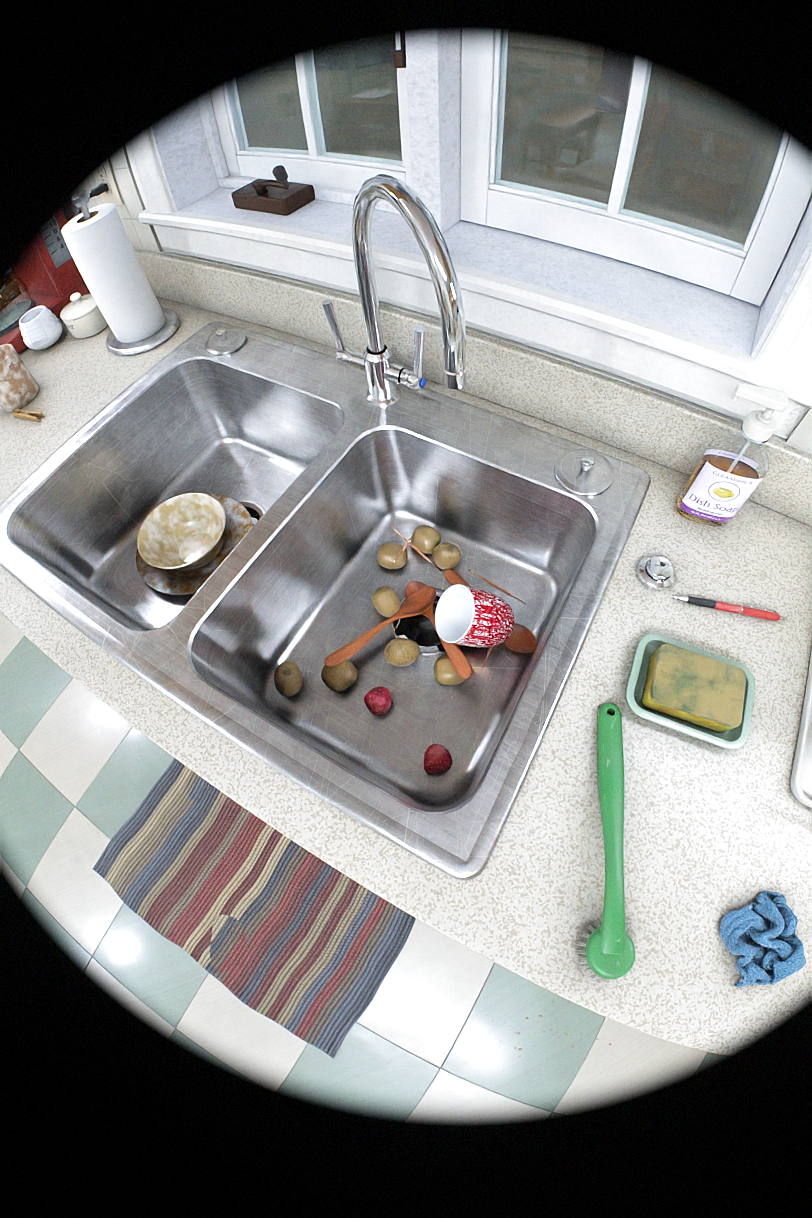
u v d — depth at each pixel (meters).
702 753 0.472
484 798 0.449
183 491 0.872
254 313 0.806
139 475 0.795
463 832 0.434
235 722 0.481
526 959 0.383
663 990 0.368
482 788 0.454
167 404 0.791
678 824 0.439
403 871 0.419
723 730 0.469
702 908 0.401
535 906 0.405
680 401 0.585
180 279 0.817
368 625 0.744
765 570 0.582
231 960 1.060
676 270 0.574
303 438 0.830
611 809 0.423
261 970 1.052
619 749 0.459
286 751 0.468
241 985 1.028
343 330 0.745
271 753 0.465
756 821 0.438
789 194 0.440
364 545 0.808
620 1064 0.953
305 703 0.681
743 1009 0.353
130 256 0.696
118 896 1.118
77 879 1.128
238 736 0.472
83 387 0.753
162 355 0.790
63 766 1.281
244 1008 1.007
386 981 1.058
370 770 0.626
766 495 0.615
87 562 0.761
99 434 0.700
